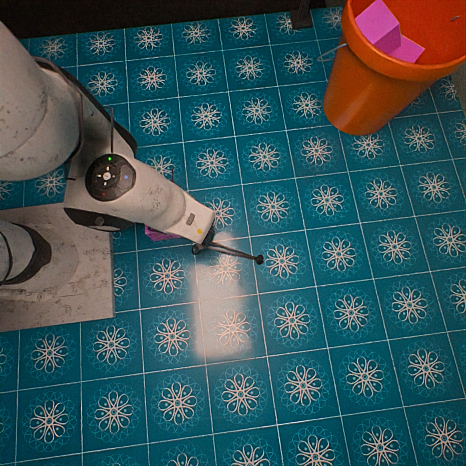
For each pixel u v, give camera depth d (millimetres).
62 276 658
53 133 251
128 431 629
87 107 347
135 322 679
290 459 618
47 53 845
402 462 618
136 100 811
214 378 653
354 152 777
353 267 709
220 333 674
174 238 724
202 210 501
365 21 604
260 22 872
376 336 674
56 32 1788
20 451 620
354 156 775
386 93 599
